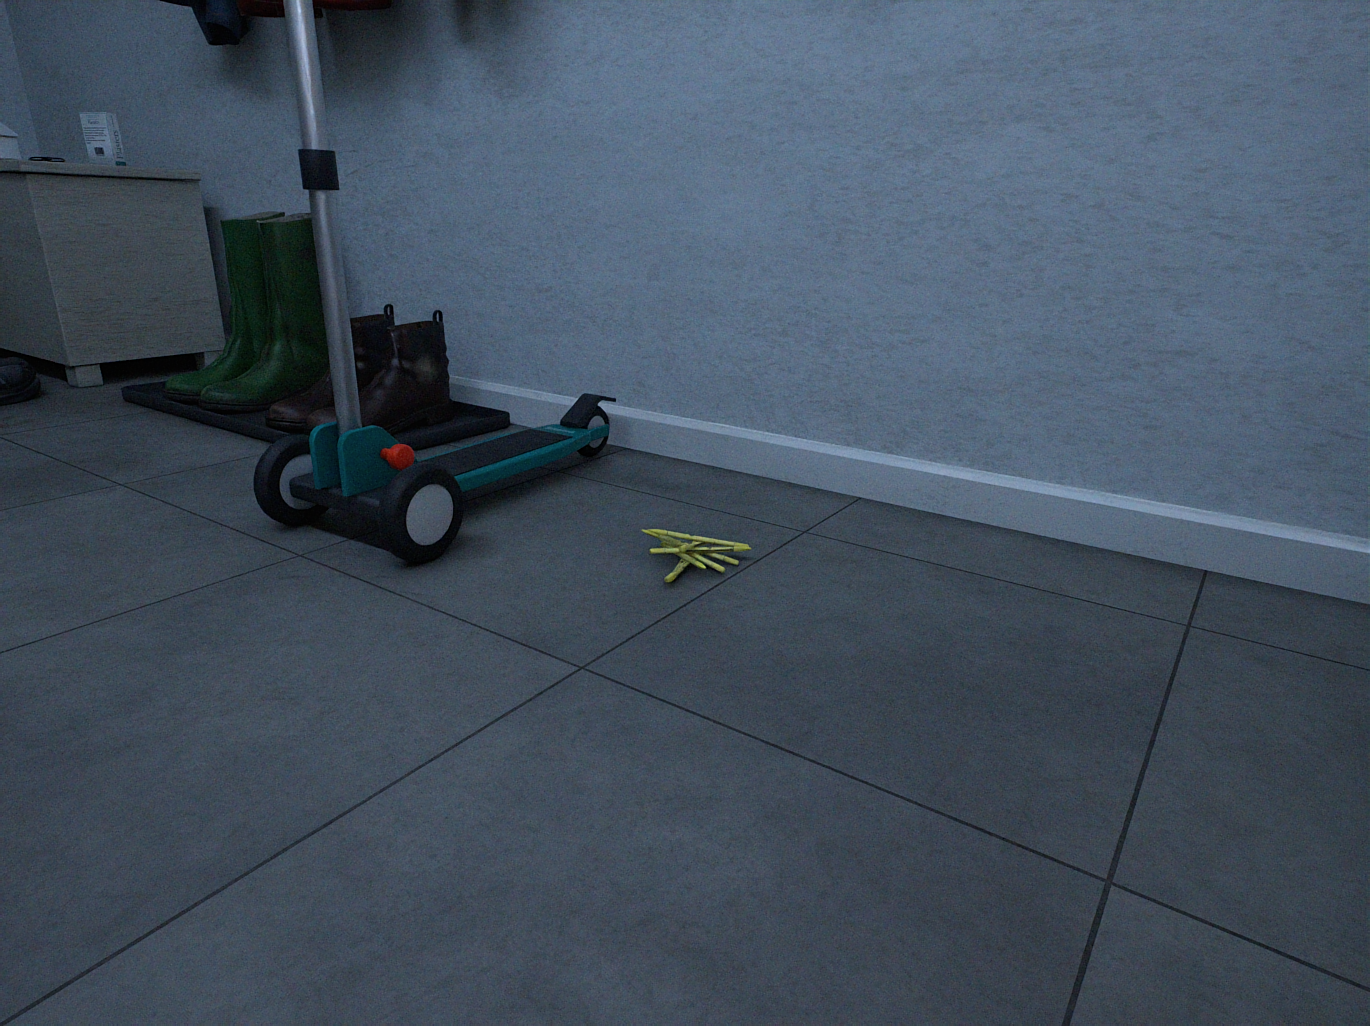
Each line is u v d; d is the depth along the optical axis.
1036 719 0.730
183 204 1.986
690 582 0.982
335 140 1.784
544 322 1.585
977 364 1.154
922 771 0.659
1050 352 1.098
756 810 0.611
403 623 0.872
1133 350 1.045
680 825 0.595
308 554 1.038
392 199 1.733
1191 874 0.564
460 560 1.030
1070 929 0.518
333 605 0.908
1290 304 0.948
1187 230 0.983
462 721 0.709
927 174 1.127
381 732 0.693
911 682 0.783
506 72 1.482
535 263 1.559
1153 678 0.800
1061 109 1.022
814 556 1.064
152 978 0.474
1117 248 1.026
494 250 1.609
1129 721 0.731
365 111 1.710
